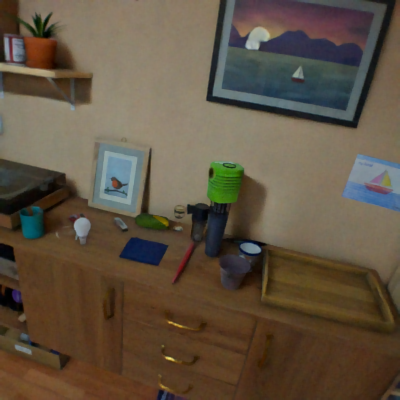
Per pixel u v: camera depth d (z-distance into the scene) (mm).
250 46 1034
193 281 1003
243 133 1168
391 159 1070
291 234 1278
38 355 1371
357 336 869
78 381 1350
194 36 1077
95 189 1355
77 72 1127
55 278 1079
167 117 1217
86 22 1149
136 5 1082
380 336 880
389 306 947
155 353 1100
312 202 1204
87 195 1462
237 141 1185
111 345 1146
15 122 1407
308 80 1030
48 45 1055
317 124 1089
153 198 1377
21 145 1449
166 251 1141
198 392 1128
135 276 983
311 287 1046
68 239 1116
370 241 1204
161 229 1285
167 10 1064
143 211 1417
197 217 1178
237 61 1063
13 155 1485
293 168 1171
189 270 1055
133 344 1111
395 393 1034
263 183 1224
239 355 999
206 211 1174
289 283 1051
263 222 1289
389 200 1125
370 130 1052
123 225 1226
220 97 1120
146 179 1348
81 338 1178
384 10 896
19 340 1486
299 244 1286
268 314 909
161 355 1096
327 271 1152
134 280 968
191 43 1089
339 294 1030
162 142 1263
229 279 961
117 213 1358
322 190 1176
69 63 1230
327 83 1019
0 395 1222
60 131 1364
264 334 938
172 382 1143
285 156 1162
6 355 1400
